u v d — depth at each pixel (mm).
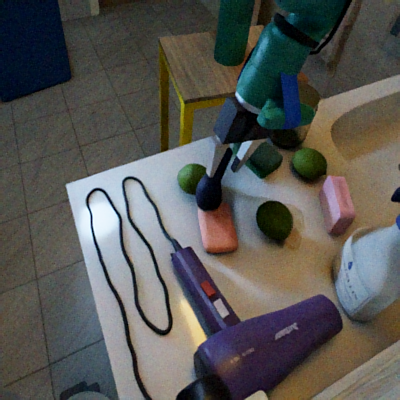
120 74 2351
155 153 1867
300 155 730
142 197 707
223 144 541
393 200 482
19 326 1270
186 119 979
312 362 514
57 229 1543
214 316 512
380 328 548
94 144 1903
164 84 1244
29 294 1349
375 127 1020
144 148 1890
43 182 1718
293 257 626
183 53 1082
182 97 942
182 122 992
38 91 2205
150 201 695
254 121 535
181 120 1001
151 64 2441
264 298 575
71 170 1774
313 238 653
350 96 950
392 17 1532
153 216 677
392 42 1683
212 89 960
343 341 534
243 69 513
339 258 584
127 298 570
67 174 1755
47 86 2212
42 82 2172
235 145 773
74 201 697
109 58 2480
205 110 2117
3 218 1575
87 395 919
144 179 739
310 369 507
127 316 551
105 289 579
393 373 349
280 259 623
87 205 684
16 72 2030
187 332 537
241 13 922
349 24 1864
